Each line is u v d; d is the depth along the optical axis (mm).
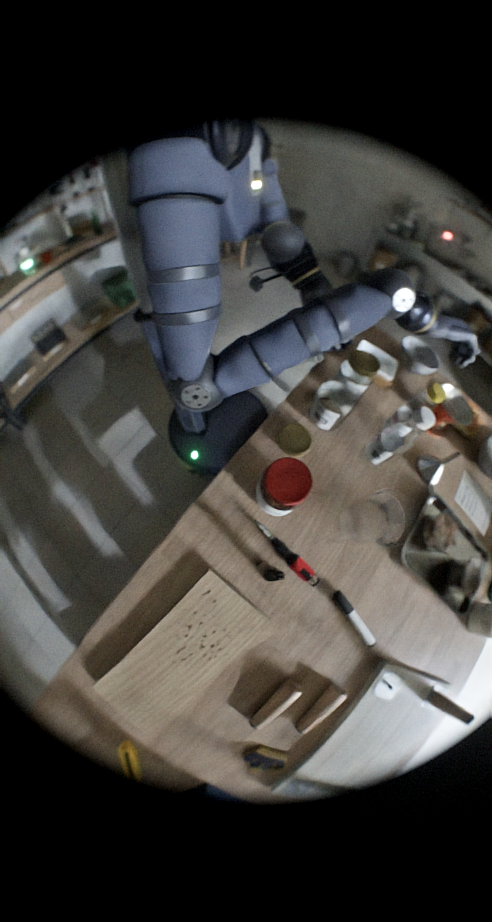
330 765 189
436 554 374
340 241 2282
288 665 293
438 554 374
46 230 758
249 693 269
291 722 247
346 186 1539
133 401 1420
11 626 768
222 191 128
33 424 1293
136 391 1450
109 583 1009
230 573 345
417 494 421
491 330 1848
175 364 260
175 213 129
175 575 335
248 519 379
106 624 288
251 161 170
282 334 258
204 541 360
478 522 406
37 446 1237
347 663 296
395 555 372
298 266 282
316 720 231
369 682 274
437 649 300
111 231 898
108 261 1423
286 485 297
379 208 1594
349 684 279
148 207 120
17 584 892
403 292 206
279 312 1885
